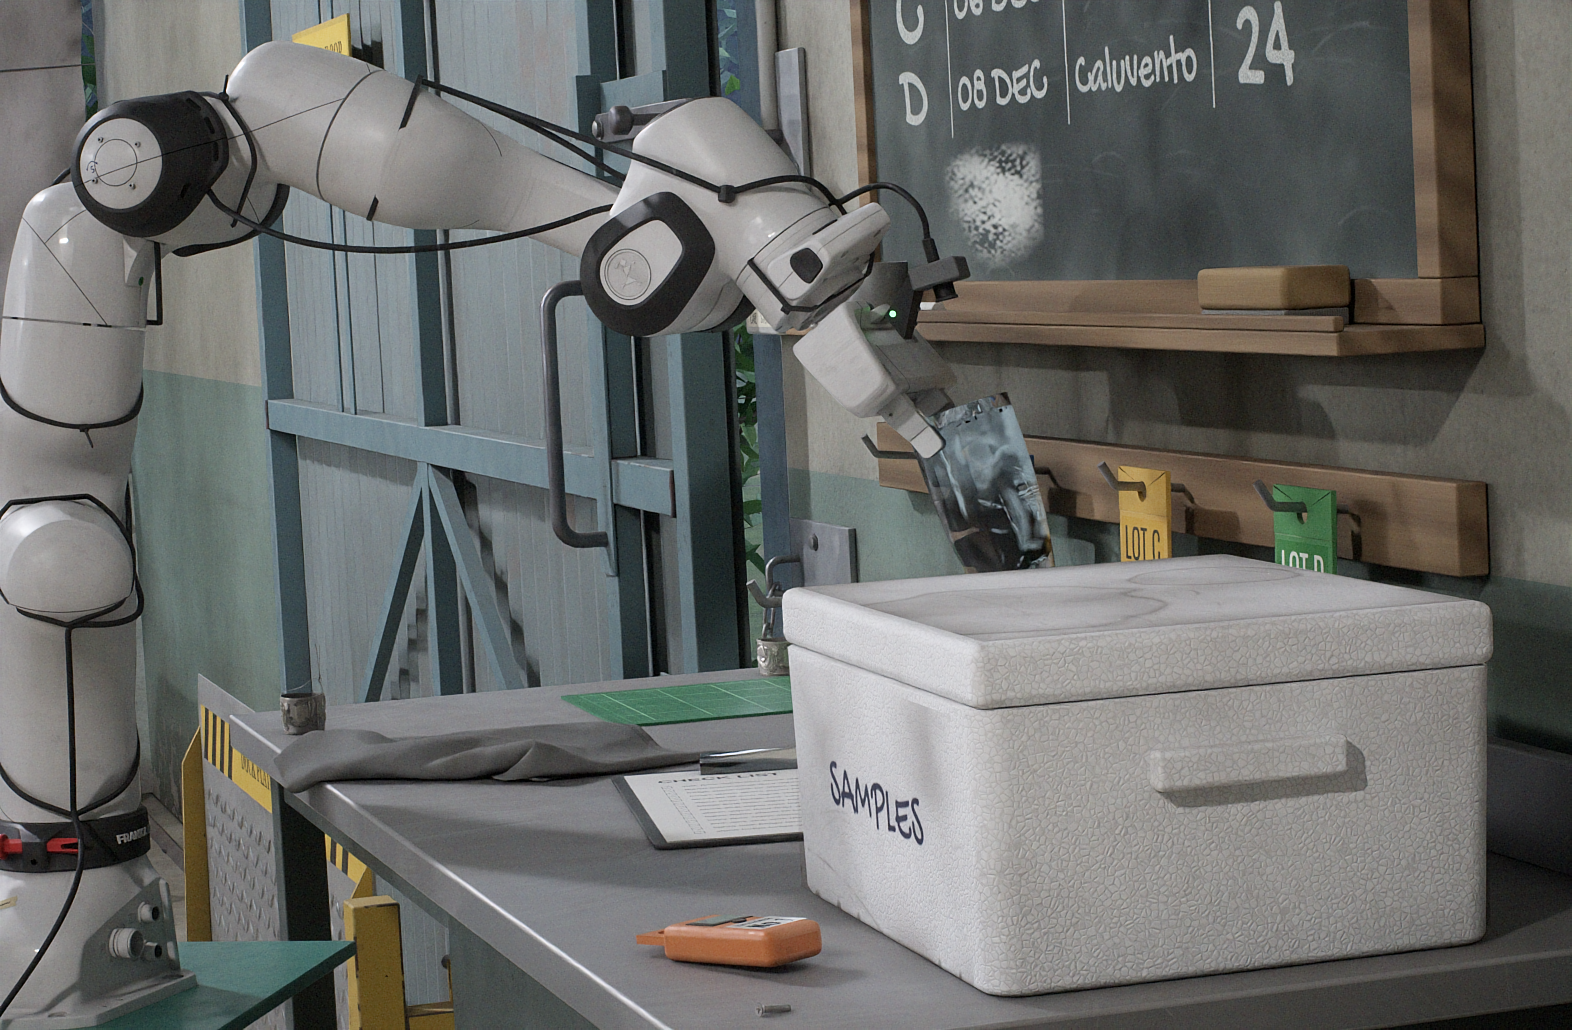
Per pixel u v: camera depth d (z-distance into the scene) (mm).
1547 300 2104
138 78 7794
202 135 2580
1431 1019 1847
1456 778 1878
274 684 6633
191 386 7365
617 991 1889
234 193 2638
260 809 4317
